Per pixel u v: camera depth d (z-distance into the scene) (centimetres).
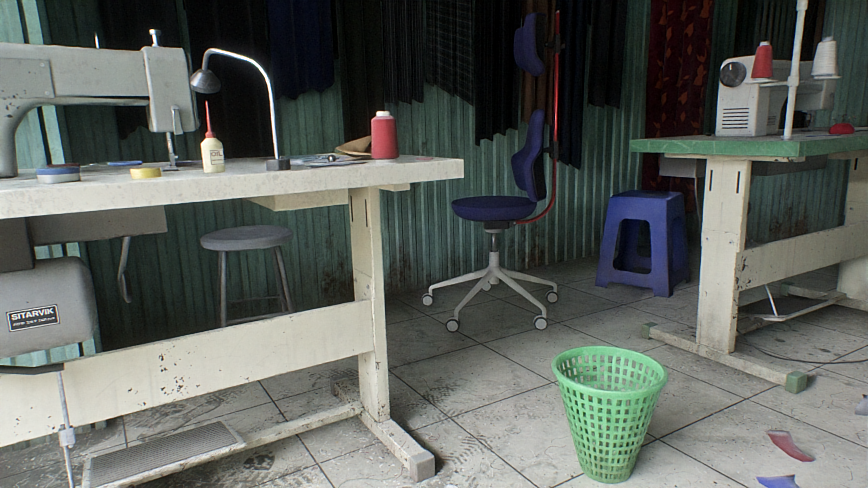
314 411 172.2
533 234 326.4
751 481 135.0
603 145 343.9
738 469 139.5
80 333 105.8
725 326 192.2
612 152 348.6
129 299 137.2
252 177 106.0
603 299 268.7
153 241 223.8
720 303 192.6
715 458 144.0
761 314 211.8
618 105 325.3
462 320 245.9
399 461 145.8
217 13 211.9
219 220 234.3
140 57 115.7
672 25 317.6
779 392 176.7
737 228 184.4
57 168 97.4
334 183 114.5
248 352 132.6
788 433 153.9
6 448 157.1
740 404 169.9
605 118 340.5
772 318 204.8
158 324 229.6
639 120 356.1
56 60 108.8
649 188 349.1
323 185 113.4
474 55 285.3
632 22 339.8
